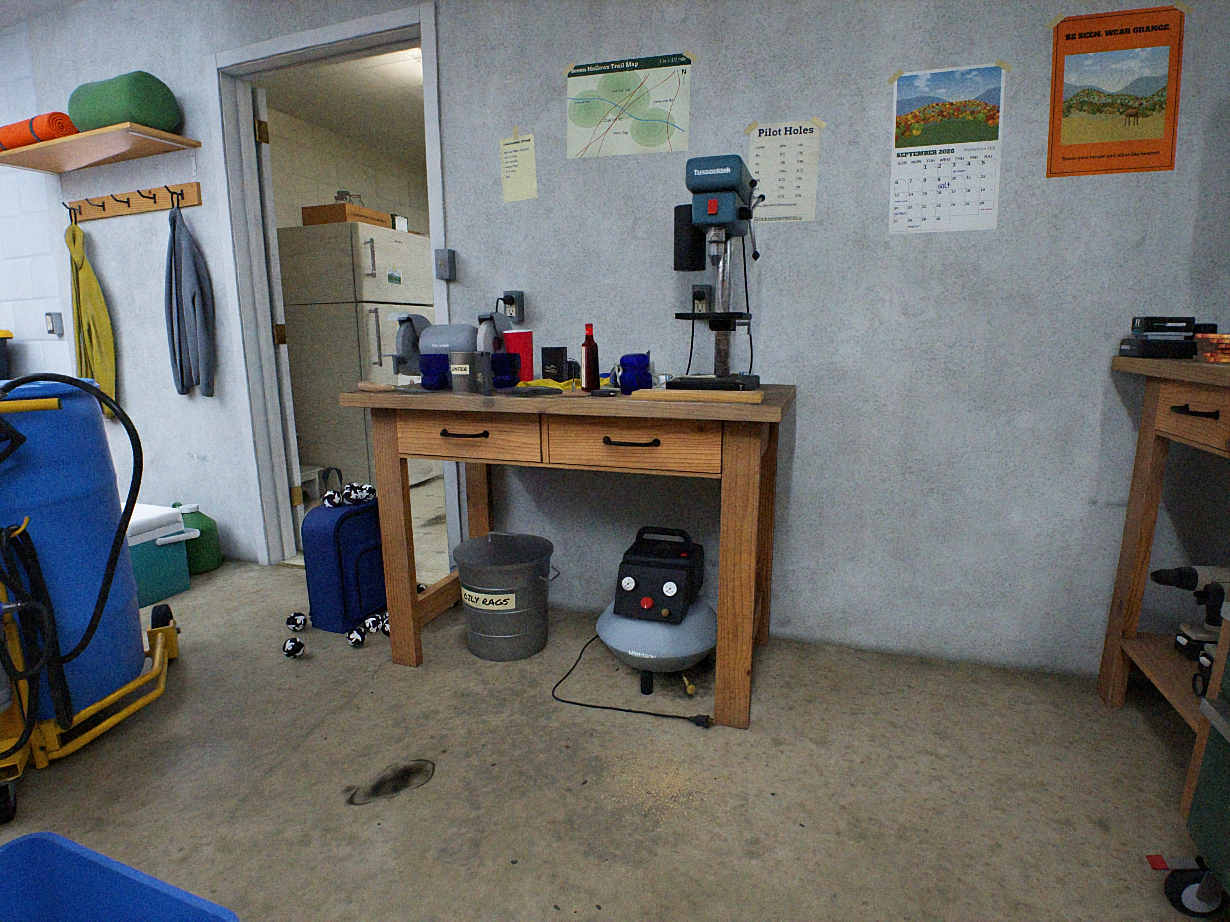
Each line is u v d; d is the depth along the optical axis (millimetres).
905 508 1936
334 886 1165
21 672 1251
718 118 1891
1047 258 1691
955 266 1767
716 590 2184
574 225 2096
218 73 2429
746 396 1443
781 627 2135
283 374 2842
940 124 1710
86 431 1518
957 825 1302
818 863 1217
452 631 2212
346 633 2195
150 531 2393
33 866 781
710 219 1575
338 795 1408
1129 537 1648
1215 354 1325
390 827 1316
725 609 1601
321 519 2145
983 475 1847
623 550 2267
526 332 1861
